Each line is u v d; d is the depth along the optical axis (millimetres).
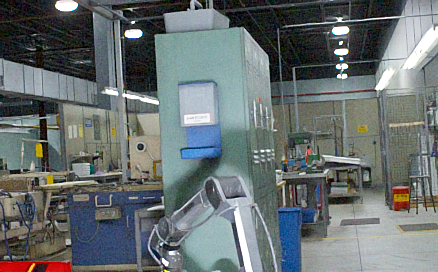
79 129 16740
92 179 15766
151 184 7828
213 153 3498
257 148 3915
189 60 3704
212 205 1785
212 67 3683
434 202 13179
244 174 3644
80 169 15840
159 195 7719
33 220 7652
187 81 3703
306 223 10028
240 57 3661
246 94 3651
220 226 3658
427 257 7612
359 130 20367
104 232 7832
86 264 7857
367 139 20327
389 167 13316
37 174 8994
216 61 3680
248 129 3646
